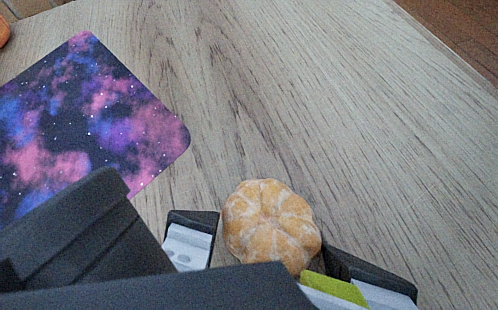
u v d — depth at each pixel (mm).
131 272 53
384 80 267
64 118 349
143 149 293
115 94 350
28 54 457
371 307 129
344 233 207
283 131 265
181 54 361
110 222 58
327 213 217
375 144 236
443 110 238
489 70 958
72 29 465
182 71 343
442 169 214
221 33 364
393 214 205
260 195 201
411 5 1201
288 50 319
